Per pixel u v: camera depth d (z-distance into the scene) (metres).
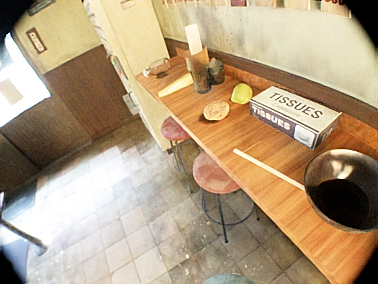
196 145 1.914
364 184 0.337
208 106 0.661
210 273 1.101
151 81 1.028
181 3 0.808
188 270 1.144
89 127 2.340
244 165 0.487
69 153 2.438
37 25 1.507
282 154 0.479
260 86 0.690
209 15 0.740
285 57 0.541
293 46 0.495
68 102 2.056
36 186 2.138
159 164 1.863
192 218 1.386
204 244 1.235
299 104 0.505
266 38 0.563
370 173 0.327
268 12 0.500
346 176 0.365
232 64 0.765
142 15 1.119
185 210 1.446
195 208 1.436
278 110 0.510
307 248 0.320
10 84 1.706
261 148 0.510
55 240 1.536
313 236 0.330
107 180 1.896
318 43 0.425
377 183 0.312
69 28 1.672
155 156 1.959
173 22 1.051
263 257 1.085
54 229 1.624
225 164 0.506
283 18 0.471
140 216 1.509
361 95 0.394
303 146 0.478
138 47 1.220
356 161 0.346
